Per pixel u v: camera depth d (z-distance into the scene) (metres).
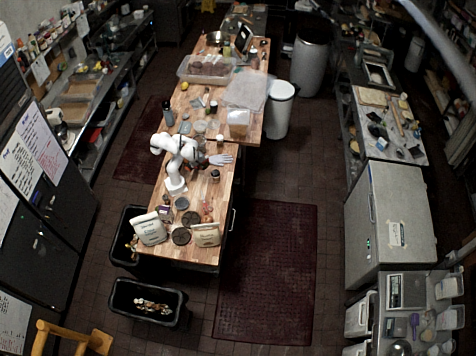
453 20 3.093
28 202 1.811
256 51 3.093
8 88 1.467
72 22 2.781
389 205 2.179
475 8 2.815
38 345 1.350
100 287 2.623
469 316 2.235
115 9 4.123
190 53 4.913
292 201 3.213
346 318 2.326
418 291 1.630
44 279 1.992
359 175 2.750
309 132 3.800
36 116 1.799
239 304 2.566
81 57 3.576
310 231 2.989
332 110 4.059
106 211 3.131
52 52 2.874
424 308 1.621
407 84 4.575
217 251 1.968
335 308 2.519
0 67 1.325
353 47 3.518
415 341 1.486
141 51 4.259
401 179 2.325
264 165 3.493
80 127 2.760
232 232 2.995
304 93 4.113
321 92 4.290
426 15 0.652
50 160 2.058
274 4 5.363
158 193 2.229
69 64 3.334
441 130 3.920
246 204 3.181
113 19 3.872
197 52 3.319
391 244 1.983
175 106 2.757
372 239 2.143
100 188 3.307
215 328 2.433
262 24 3.793
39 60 2.356
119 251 2.127
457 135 3.093
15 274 1.617
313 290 2.631
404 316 1.610
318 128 3.845
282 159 3.543
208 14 5.923
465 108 3.190
